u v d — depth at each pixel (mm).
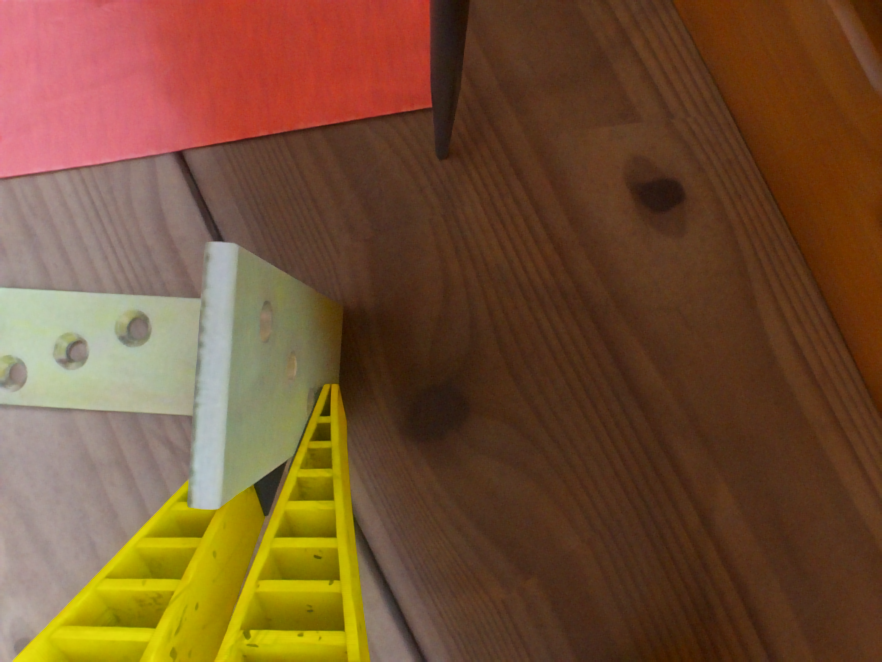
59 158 191
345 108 193
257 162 194
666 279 195
